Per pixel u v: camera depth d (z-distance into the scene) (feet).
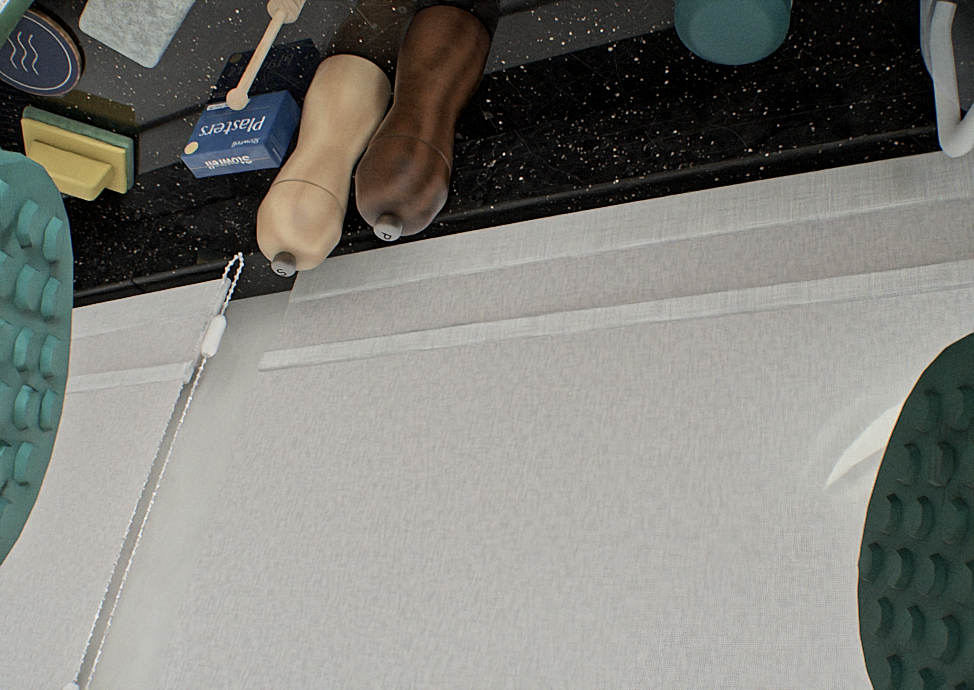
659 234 1.922
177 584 2.193
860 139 1.766
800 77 1.922
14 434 0.204
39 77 2.368
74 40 2.259
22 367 0.200
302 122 2.105
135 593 2.242
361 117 2.100
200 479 2.354
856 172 1.775
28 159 0.189
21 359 0.198
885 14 1.783
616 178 2.008
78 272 2.890
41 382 0.216
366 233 2.314
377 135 1.828
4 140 2.648
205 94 2.348
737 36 1.681
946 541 0.201
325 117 2.067
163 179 2.671
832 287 1.640
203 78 2.301
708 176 1.934
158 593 2.206
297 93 2.290
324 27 2.099
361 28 2.083
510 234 2.124
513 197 2.124
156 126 2.483
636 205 1.995
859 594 0.239
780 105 1.905
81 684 2.160
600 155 2.069
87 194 2.532
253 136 2.218
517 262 2.069
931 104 1.726
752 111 1.932
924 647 0.202
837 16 1.814
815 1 1.797
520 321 1.938
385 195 1.755
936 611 0.201
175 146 2.539
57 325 0.220
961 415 0.203
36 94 2.428
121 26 2.075
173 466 2.430
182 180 2.660
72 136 2.493
